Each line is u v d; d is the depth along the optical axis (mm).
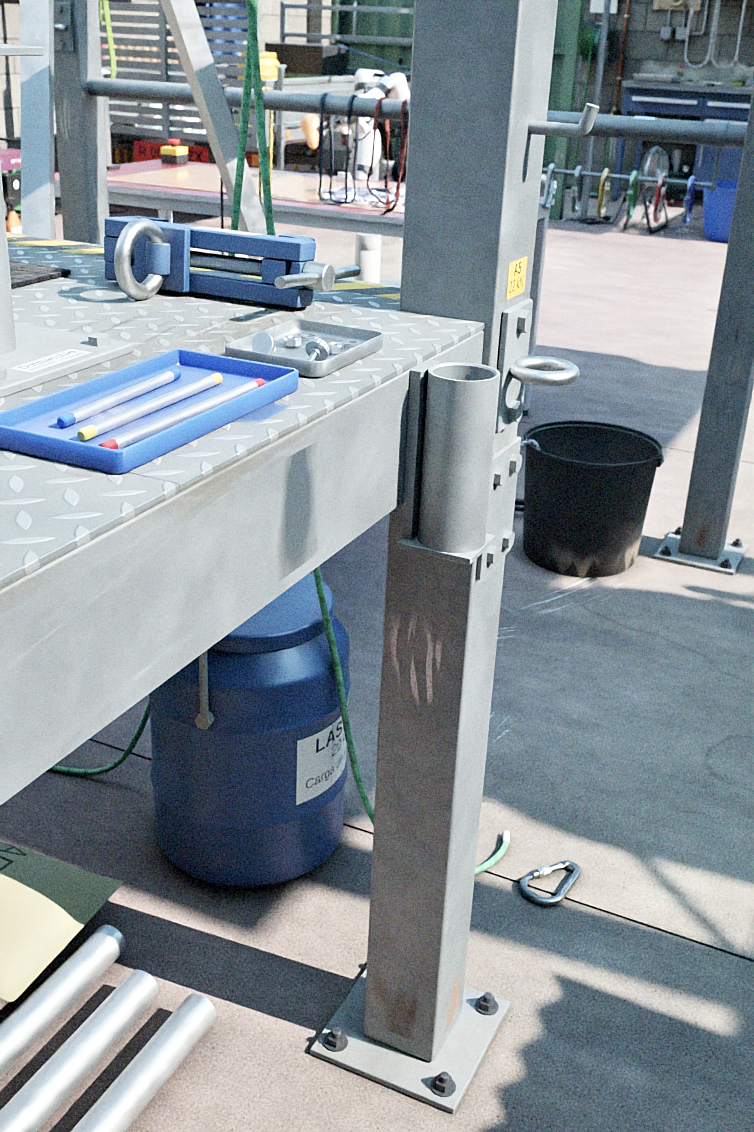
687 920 1788
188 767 1722
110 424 772
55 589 620
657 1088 1502
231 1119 1434
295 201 3500
